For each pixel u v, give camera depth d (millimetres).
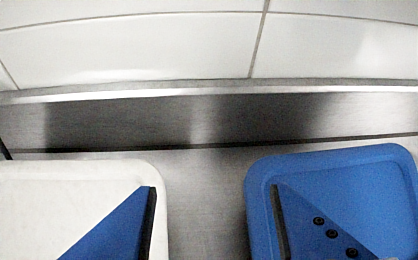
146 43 235
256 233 232
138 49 240
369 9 211
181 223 319
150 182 246
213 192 335
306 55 257
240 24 225
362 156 262
